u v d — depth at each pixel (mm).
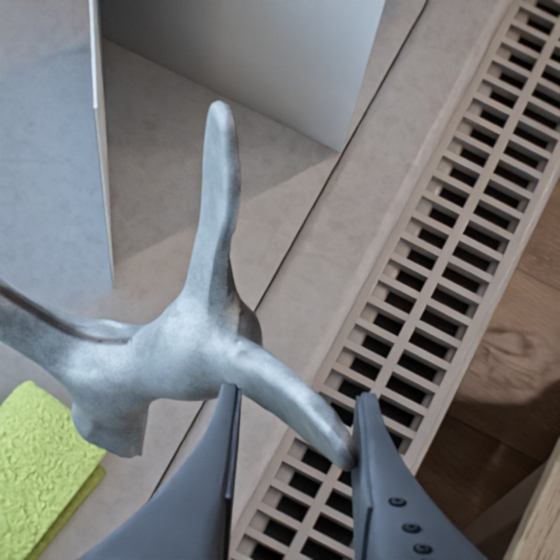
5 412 532
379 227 582
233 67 569
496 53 784
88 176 580
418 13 618
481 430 1459
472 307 731
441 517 255
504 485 1440
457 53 613
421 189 747
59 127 587
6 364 550
